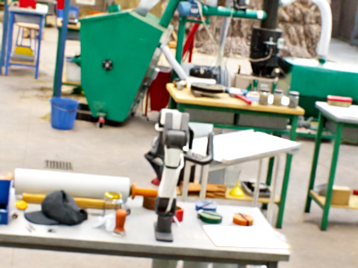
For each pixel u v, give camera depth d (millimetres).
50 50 13810
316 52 17549
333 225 6585
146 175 7295
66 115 8471
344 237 6327
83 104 9519
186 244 3225
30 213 3292
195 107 6050
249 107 6082
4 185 3352
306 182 7754
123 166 7481
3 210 3153
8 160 7183
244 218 3545
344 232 6446
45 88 10533
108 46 8736
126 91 8796
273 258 3264
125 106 8827
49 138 8111
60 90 9847
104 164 7463
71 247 3185
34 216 3260
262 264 3313
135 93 8785
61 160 7406
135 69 8738
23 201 3438
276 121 6239
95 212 3452
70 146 7920
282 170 8074
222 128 9283
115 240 3167
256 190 4972
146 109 9623
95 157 7653
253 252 3247
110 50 8741
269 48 9187
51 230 3171
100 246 3153
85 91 8863
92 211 3459
